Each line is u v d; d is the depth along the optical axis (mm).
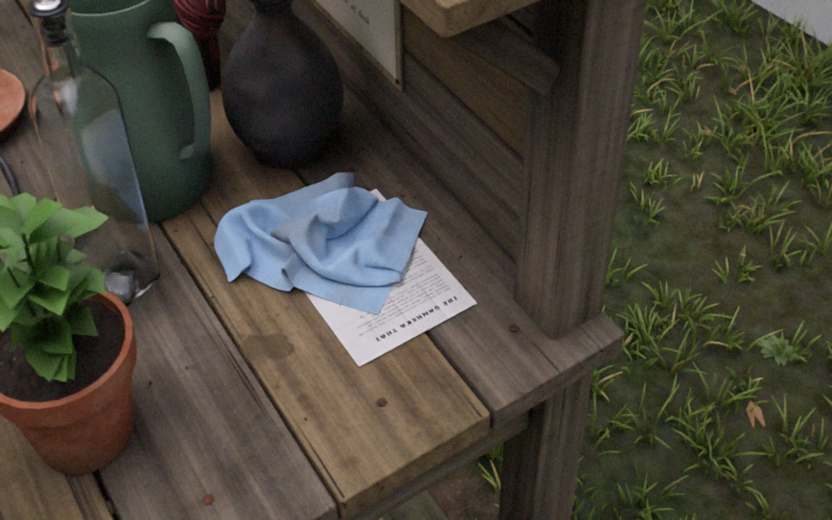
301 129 999
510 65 695
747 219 2257
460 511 1793
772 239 2201
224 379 868
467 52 892
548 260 849
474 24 592
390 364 877
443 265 956
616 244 2246
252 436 828
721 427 1909
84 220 684
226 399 854
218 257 970
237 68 990
